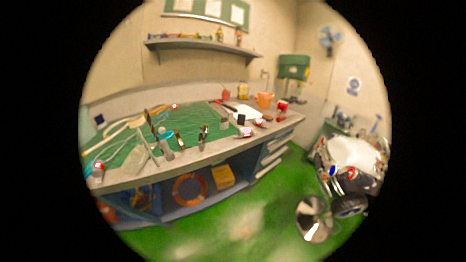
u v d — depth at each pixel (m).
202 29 0.503
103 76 0.220
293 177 1.053
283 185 0.962
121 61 0.276
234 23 0.569
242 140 0.338
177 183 0.728
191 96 0.791
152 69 0.480
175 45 0.456
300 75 0.896
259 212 0.702
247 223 0.609
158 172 0.183
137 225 0.284
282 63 1.023
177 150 0.262
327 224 0.403
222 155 0.288
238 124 0.441
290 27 0.859
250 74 1.013
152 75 0.504
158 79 0.550
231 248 0.406
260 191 0.910
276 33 0.838
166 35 0.313
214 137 0.340
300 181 0.986
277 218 0.629
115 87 0.329
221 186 0.726
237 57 0.817
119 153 0.189
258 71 1.048
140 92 0.503
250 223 0.609
